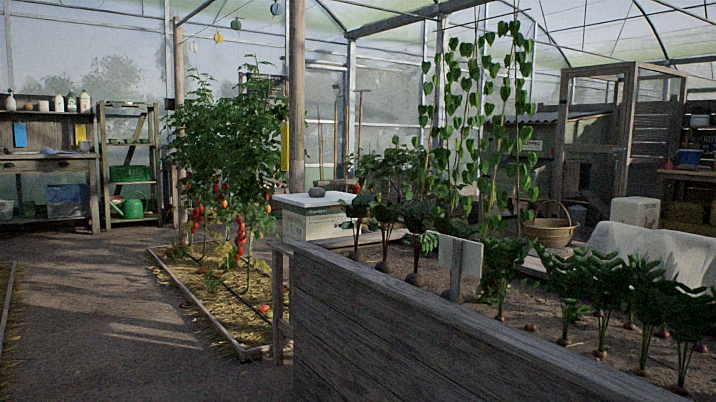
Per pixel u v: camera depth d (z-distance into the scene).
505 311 1.257
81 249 4.459
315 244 1.775
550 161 5.071
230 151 3.083
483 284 1.320
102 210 5.517
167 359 2.349
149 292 3.322
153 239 4.945
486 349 1.023
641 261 0.966
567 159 5.198
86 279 3.571
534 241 1.141
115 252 4.381
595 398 0.819
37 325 2.708
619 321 1.195
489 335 0.996
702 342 1.031
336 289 1.541
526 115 6.009
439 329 1.144
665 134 5.131
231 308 2.899
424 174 3.747
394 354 1.300
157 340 2.560
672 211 4.658
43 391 2.024
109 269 3.844
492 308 1.281
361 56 7.413
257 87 2.606
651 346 1.057
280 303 2.275
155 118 5.377
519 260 1.155
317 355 1.681
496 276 1.180
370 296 1.381
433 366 1.170
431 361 1.175
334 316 1.562
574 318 1.172
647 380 0.898
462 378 1.089
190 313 2.865
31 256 4.170
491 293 1.337
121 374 2.191
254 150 2.587
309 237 2.064
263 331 2.577
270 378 2.194
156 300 3.169
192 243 4.566
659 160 4.766
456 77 3.488
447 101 3.777
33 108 5.042
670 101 5.028
